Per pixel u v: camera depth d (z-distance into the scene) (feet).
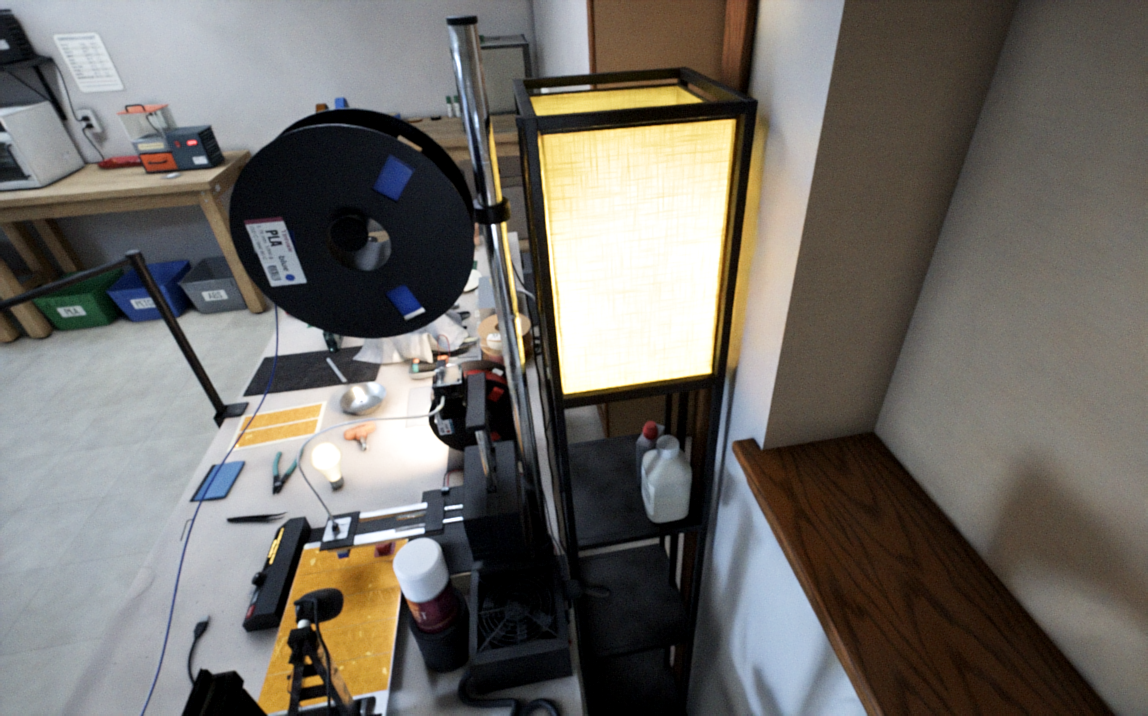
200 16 9.502
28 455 7.654
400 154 1.471
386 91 10.628
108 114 10.051
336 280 1.634
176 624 2.996
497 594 2.865
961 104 1.555
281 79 10.219
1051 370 1.469
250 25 9.692
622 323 2.189
